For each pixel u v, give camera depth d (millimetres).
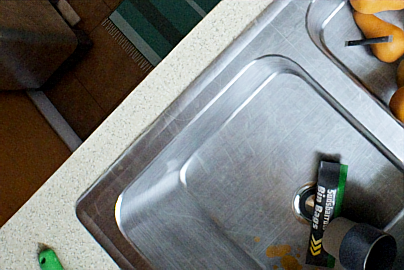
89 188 450
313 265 600
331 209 569
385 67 662
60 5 1376
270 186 627
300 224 614
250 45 481
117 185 449
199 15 1416
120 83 1378
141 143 458
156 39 1402
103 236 436
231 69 475
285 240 609
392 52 605
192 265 483
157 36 1404
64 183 452
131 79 1380
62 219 443
